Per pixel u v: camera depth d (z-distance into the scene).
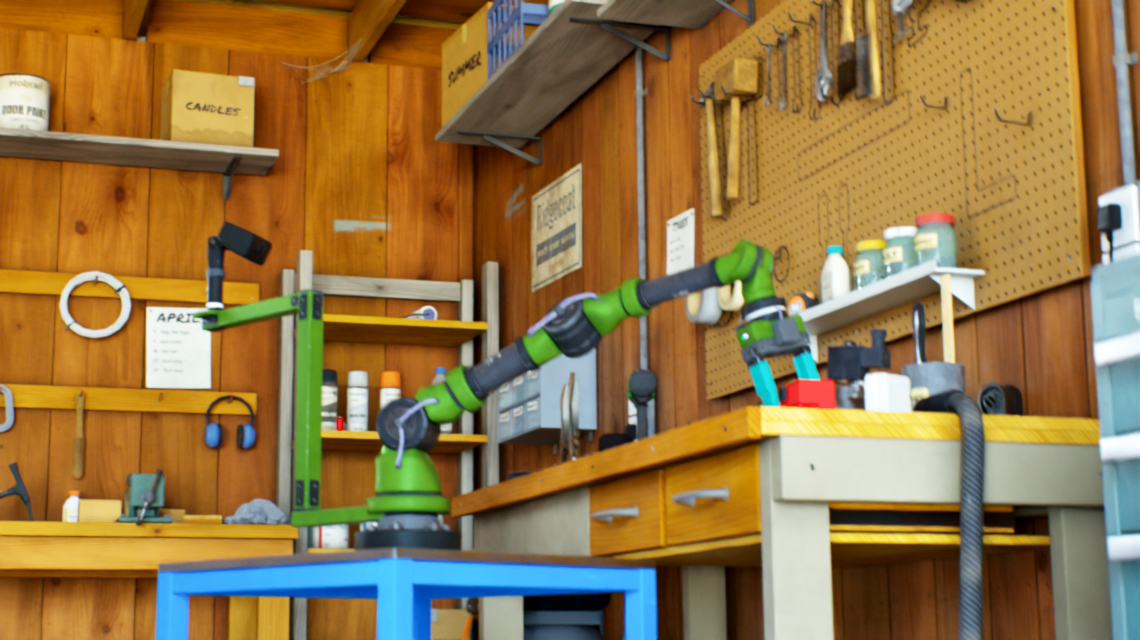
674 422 4.396
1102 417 1.963
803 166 3.733
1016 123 2.930
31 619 5.516
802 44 3.767
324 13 6.303
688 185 4.389
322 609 5.804
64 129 5.812
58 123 5.809
